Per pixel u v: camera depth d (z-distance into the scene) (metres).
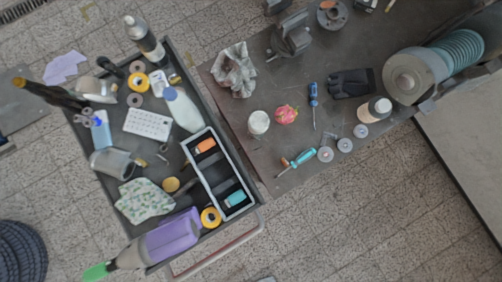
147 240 0.512
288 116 0.854
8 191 1.734
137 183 0.758
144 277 1.680
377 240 1.720
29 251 1.556
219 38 1.872
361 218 1.735
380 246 1.716
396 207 1.746
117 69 0.746
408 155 1.787
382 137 1.800
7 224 1.595
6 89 1.797
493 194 1.502
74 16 1.881
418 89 0.775
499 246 1.676
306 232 1.722
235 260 1.697
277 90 0.945
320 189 1.755
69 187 1.741
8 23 1.871
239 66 0.893
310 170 0.912
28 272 1.510
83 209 1.725
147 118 0.782
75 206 1.727
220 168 0.769
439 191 1.761
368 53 0.964
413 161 1.783
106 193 0.765
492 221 1.619
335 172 1.769
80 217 1.719
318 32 0.972
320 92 0.945
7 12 1.898
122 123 0.794
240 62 0.948
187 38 1.870
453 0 0.992
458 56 0.752
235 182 0.743
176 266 1.689
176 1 1.902
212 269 1.689
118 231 1.711
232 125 0.928
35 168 1.753
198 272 1.686
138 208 0.752
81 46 1.855
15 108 1.782
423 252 1.714
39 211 1.721
